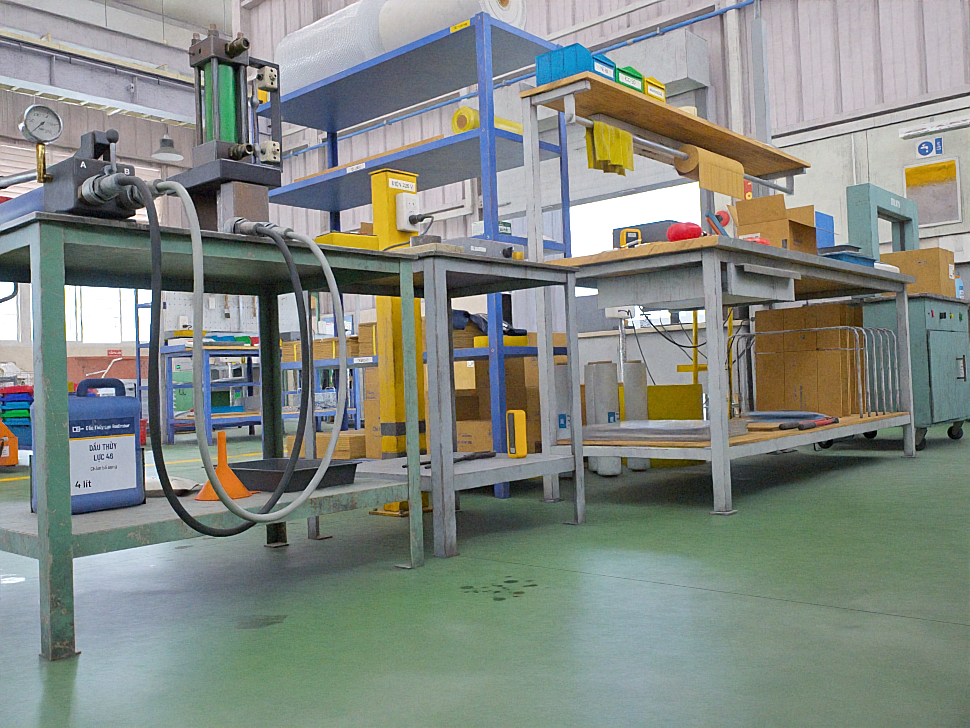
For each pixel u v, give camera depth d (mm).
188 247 1669
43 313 1460
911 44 7113
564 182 3600
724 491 2651
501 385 3241
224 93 2149
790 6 7773
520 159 3661
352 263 1970
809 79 7663
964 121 6471
